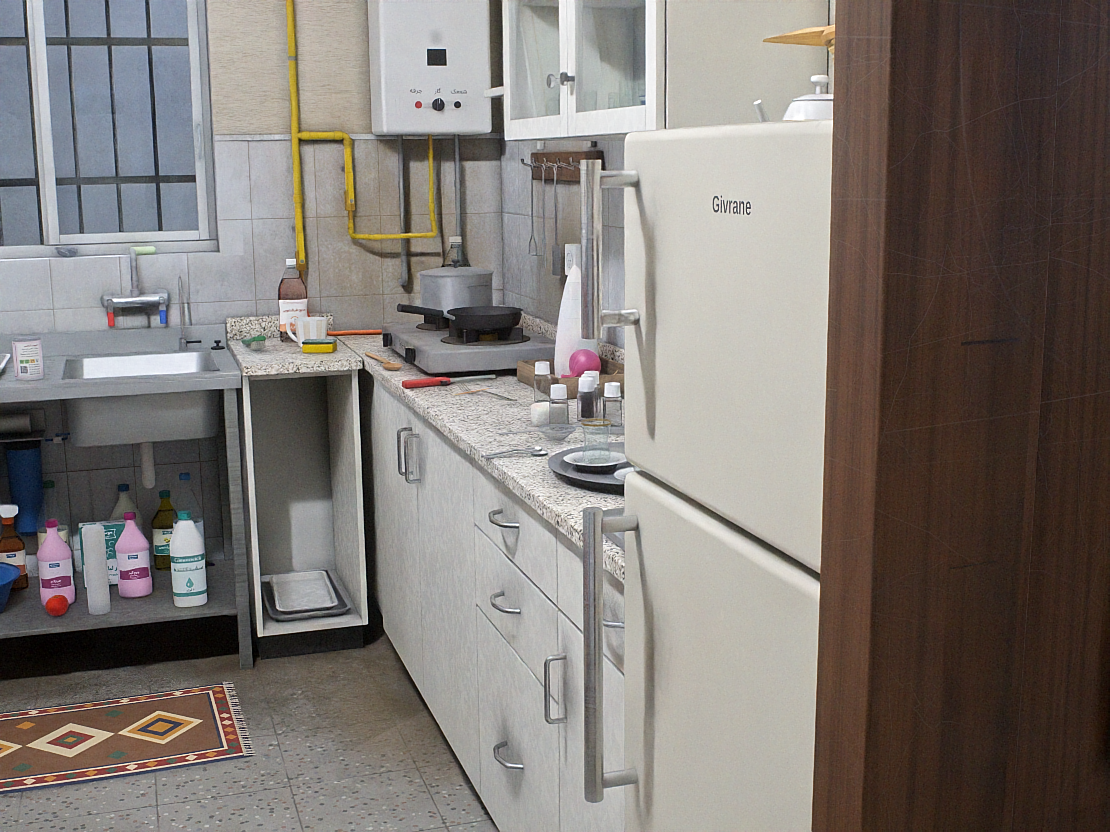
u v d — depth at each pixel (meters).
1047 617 0.639
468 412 2.854
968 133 0.554
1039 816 0.661
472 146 4.205
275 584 4.129
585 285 1.364
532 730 2.338
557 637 2.157
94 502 4.038
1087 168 0.599
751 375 1.143
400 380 3.280
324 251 4.119
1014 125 0.562
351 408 3.732
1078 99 0.591
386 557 3.650
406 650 3.460
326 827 2.839
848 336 0.579
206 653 3.861
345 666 3.755
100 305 3.940
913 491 0.576
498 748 2.495
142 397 3.555
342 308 4.169
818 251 1.016
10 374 3.577
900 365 0.562
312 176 4.066
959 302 0.568
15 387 3.388
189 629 4.062
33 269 3.862
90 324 3.940
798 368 1.061
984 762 0.621
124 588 3.777
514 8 2.910
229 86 3.941
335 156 4.077
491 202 4.257
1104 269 0.614
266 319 4.084
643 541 1.420
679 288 1.279
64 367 3.697
